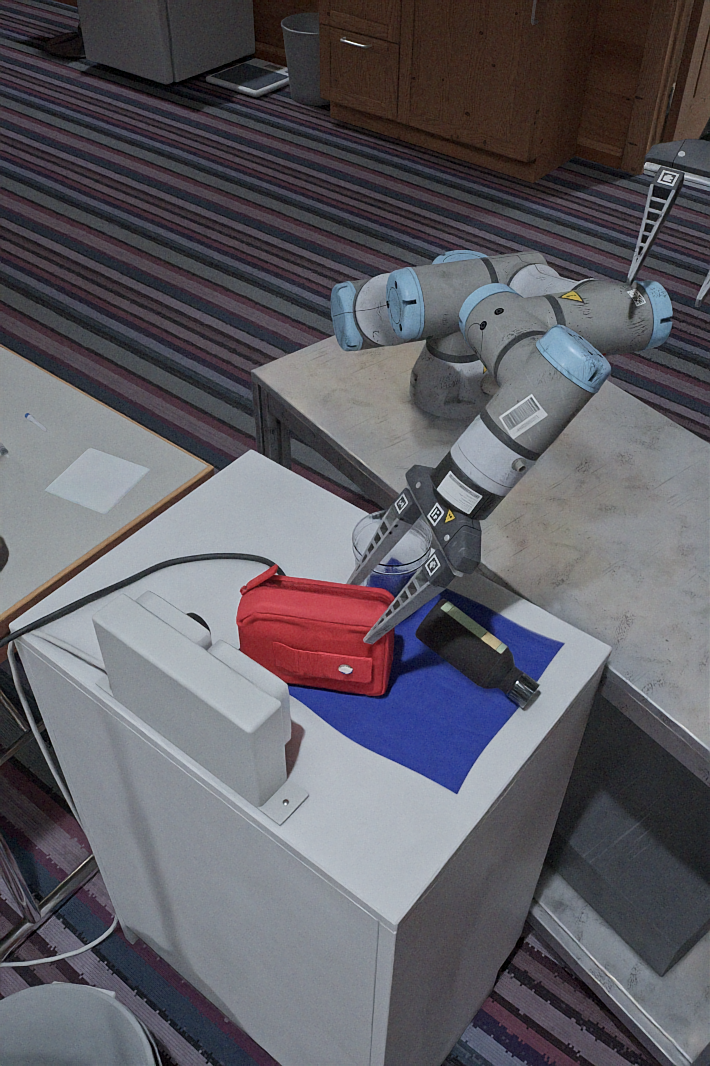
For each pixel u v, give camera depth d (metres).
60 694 1.050
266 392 1.442
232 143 3.892
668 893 1.396
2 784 1.792
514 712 0.959
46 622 1.035
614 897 1.414
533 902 1.501
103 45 4.354
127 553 1.111
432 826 0.870
